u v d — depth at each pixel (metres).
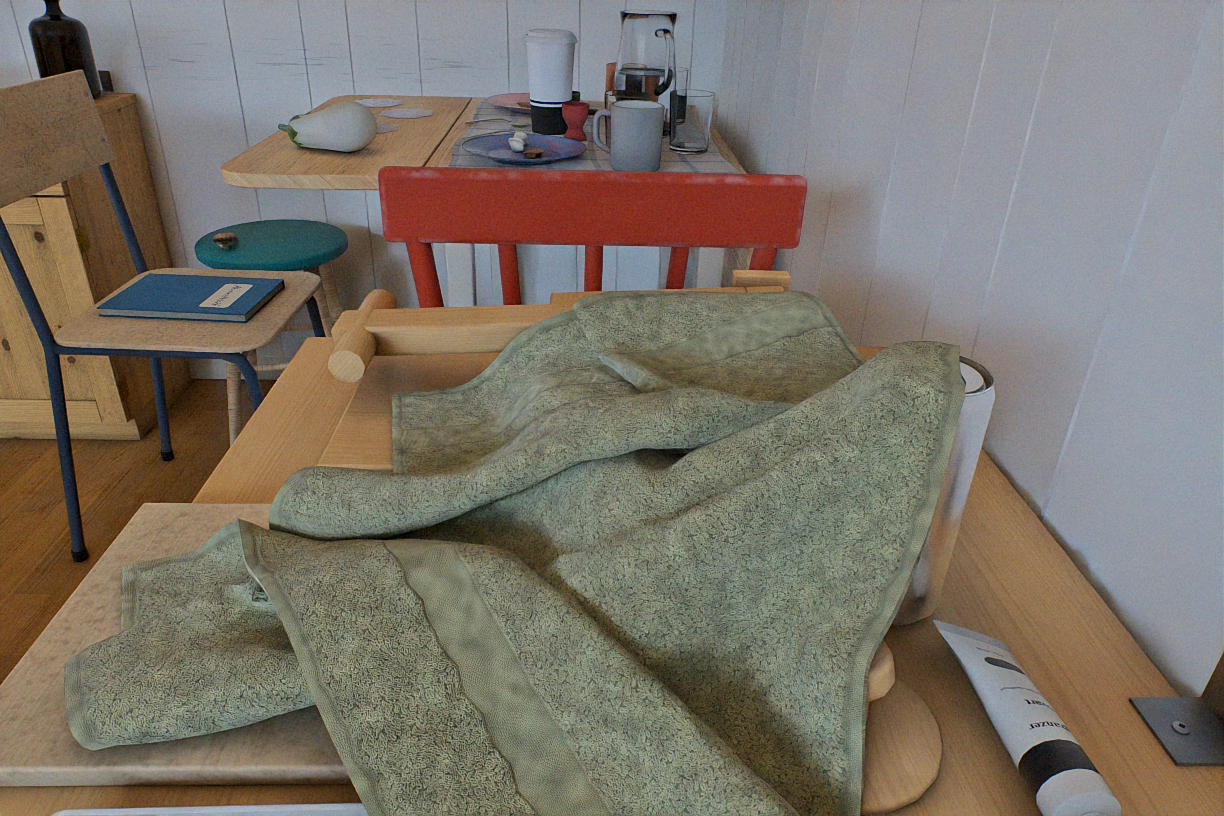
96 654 0.398
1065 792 0.355
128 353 1.424
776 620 0.407
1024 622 0.485
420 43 1.919
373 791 0.354
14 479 1.846
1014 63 0.638
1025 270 0.619
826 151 1.122
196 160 2.024
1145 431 0.486
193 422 2.085
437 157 1.375
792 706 0.383
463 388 0.646
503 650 0.386
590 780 0.360
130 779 0.370
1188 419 0.452
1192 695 0.447
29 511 1.748
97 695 0.374
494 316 0.639
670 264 0.849
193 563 0.481
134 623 0.438
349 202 2.083
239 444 0.625
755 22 1.590
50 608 1.502
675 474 0.433
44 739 0.379
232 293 1.571
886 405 0.405
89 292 1.778
